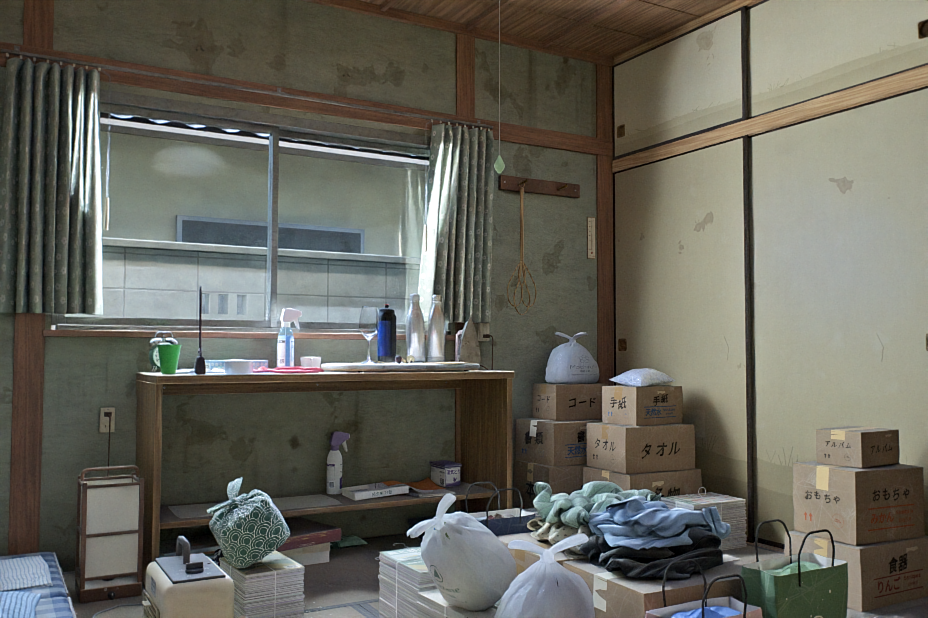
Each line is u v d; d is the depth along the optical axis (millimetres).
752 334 3674
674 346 4053
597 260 4412
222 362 3293
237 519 2459
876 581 2697
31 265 3047
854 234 3253
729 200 3775
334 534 3288
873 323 3173
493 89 4145
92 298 3145
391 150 3915
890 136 3133
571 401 3947
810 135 3441
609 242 4451
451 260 3897
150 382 2969
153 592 2093
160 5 3375
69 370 3155
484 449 3726
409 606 2182
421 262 3891
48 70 3101
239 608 2447
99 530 2777
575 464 3883
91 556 2762
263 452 3504
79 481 2867
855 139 3260
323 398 3643
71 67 3075
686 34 4038
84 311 3201
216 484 3404
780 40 3586
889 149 3135
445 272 3874
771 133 3614
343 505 3286
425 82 3958
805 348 3434
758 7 3695
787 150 3539
